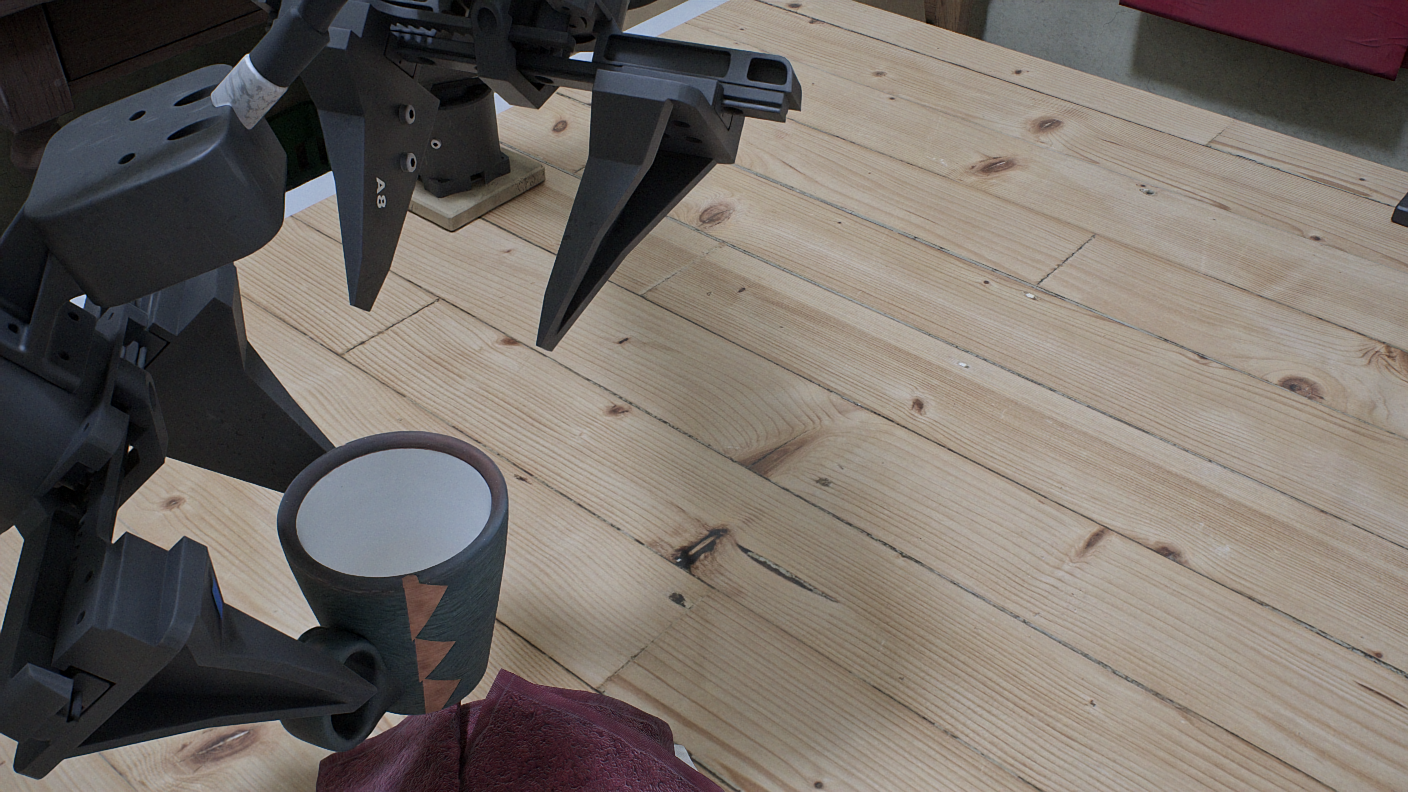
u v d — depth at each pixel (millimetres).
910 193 856
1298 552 607
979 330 741
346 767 496
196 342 381
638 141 367
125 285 285
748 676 554
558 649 565
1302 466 652
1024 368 714
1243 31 1407
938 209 841
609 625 575
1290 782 512
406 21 397
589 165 376
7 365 301
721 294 769
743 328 743
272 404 395
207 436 398
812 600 586
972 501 634
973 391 699
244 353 392
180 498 639
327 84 391
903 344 731
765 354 725
